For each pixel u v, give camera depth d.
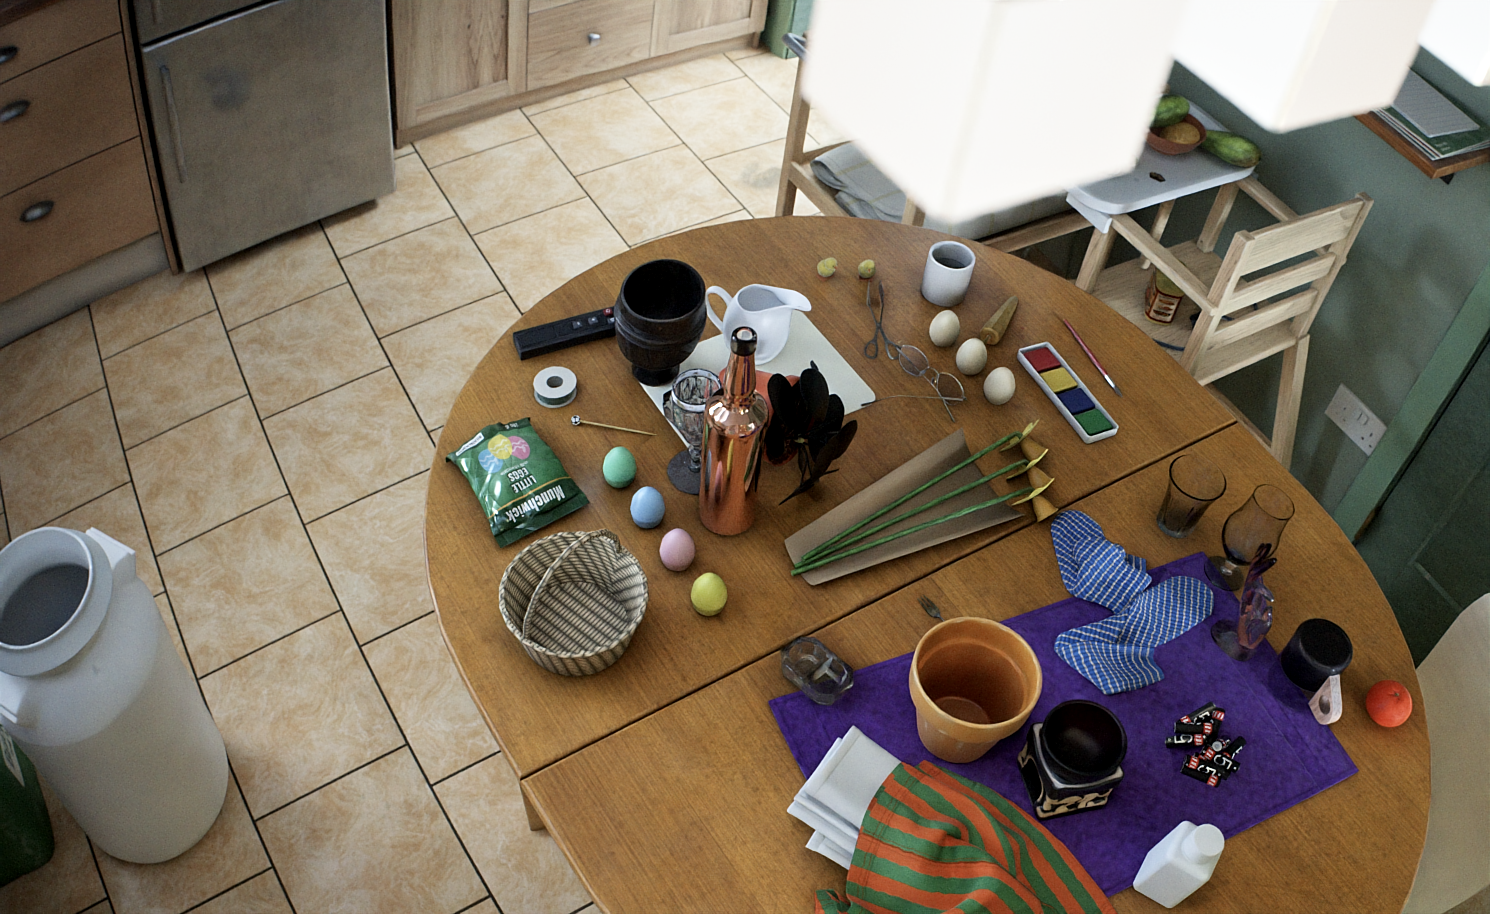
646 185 3.105
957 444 1.737
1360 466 2.583
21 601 1.559
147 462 2.276
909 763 1.464
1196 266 2.450
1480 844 1.874
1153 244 2.129
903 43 0.300
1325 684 1.578
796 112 2.394
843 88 0.327
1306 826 1.536
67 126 2.073
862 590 1.597
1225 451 1.890
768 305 1.782
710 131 3.295
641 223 3.013
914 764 1.465
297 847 1.922
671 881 1.317
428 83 2.907
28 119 1.978
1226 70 0.390
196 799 1.775
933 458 1.715
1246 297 2.117
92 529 1.575
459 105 3.024
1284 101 0.380
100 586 1.457
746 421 1.446
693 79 3.434
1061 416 1.855
